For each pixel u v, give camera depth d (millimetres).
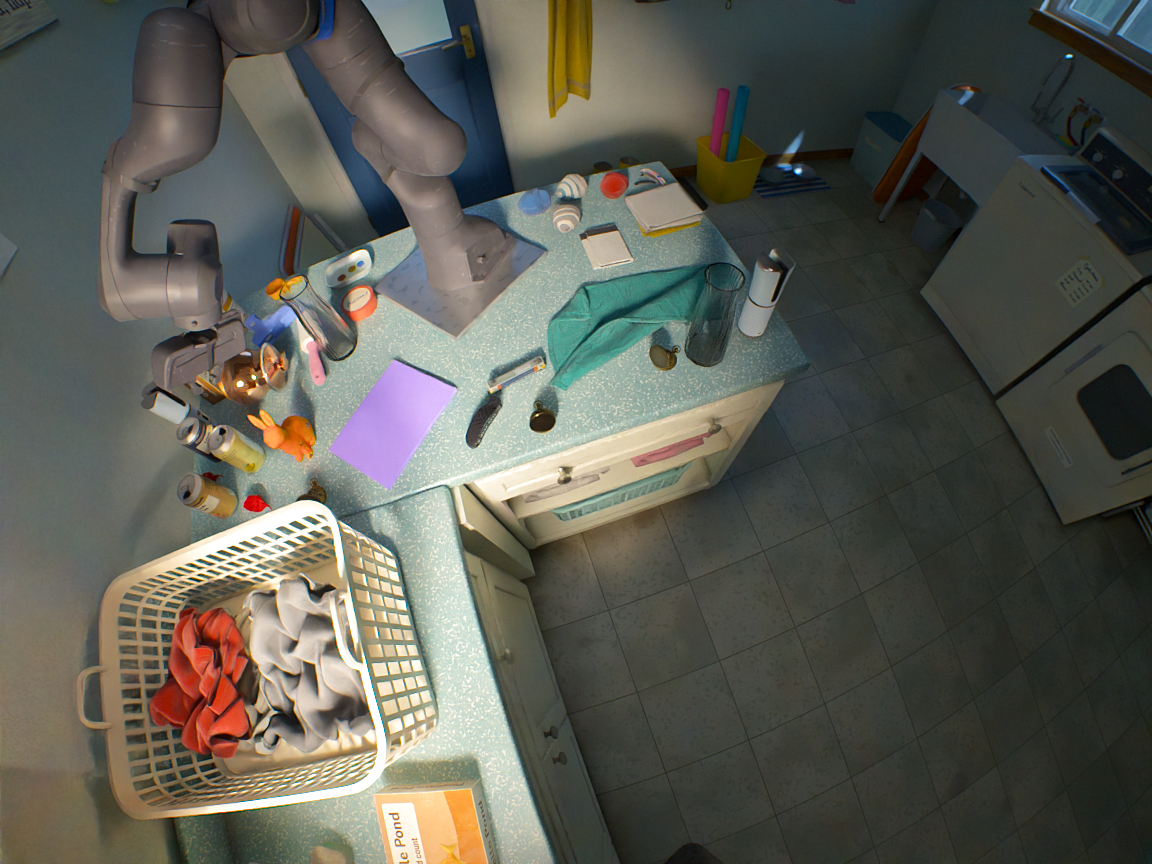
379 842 527
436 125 571
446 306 905
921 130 1691
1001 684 1229
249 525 520
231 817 533
